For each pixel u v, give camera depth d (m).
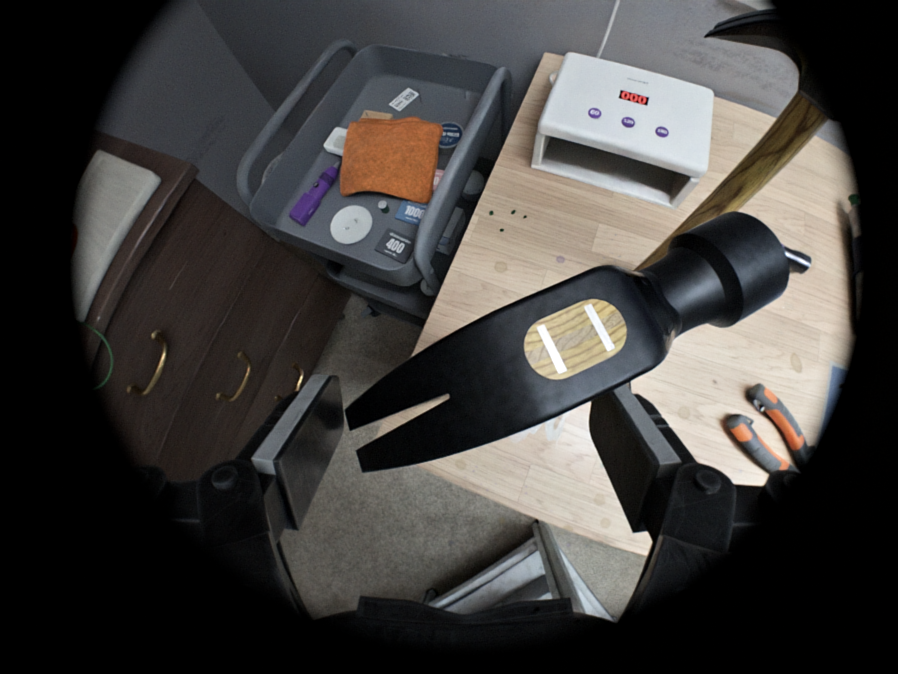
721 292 0.078
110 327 0.412
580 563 0.876
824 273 0.387
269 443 0.072
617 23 0.483
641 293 0.075
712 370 0.361
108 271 0.407
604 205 0.448
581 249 0.428
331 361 1.155
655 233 0.428
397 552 0.924
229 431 0.720
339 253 0.489
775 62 0.419
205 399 0.630
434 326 0.407
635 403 0.087
